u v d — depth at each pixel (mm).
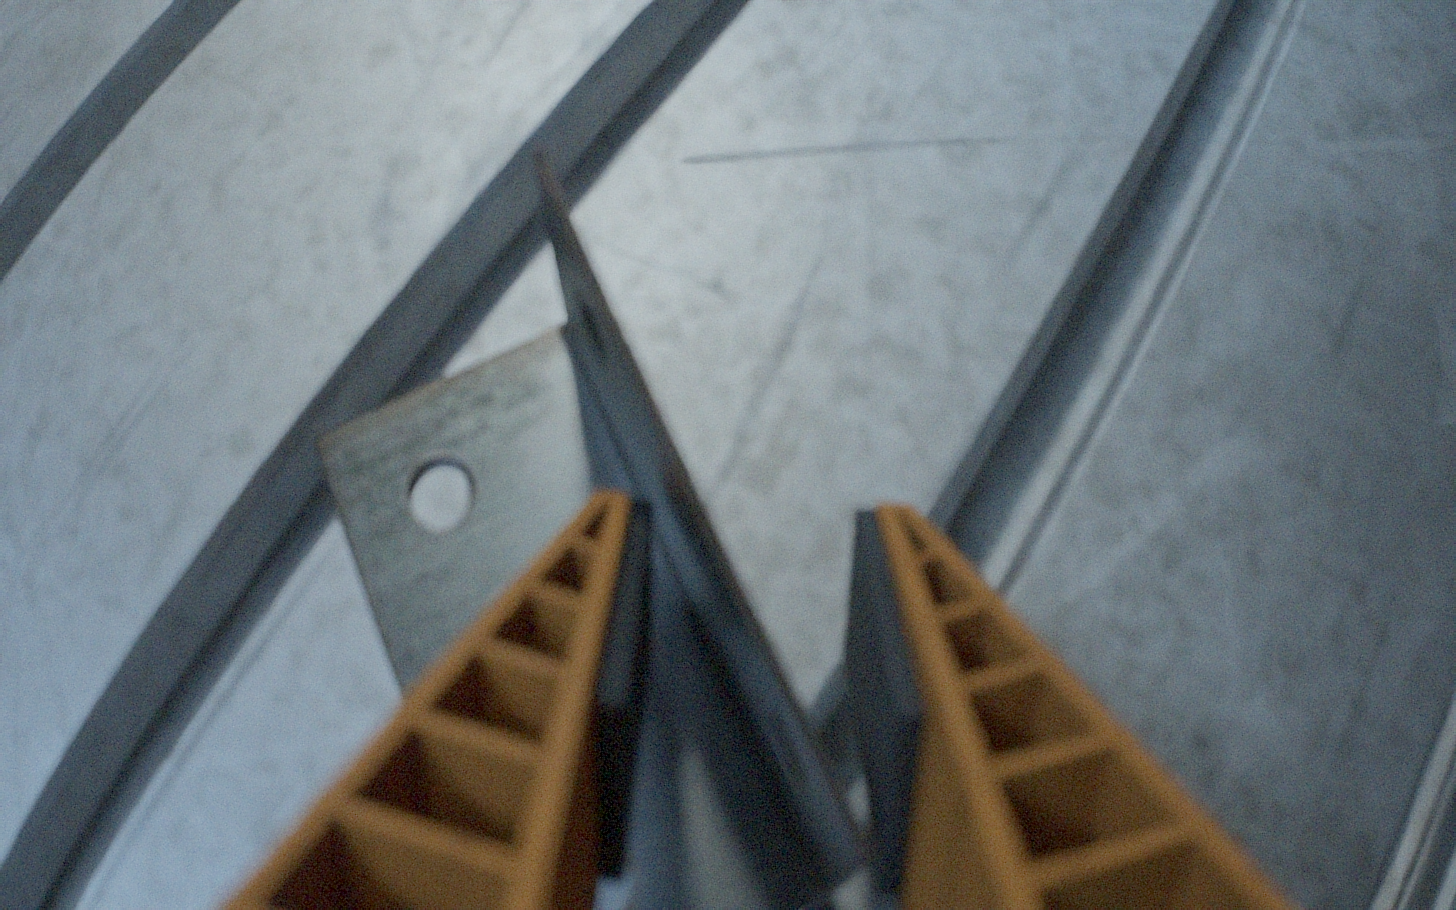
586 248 98
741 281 132
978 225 135
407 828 57
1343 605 118
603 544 95
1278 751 112
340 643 115
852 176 137
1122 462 124
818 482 123
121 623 115
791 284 132
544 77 142
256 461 122
